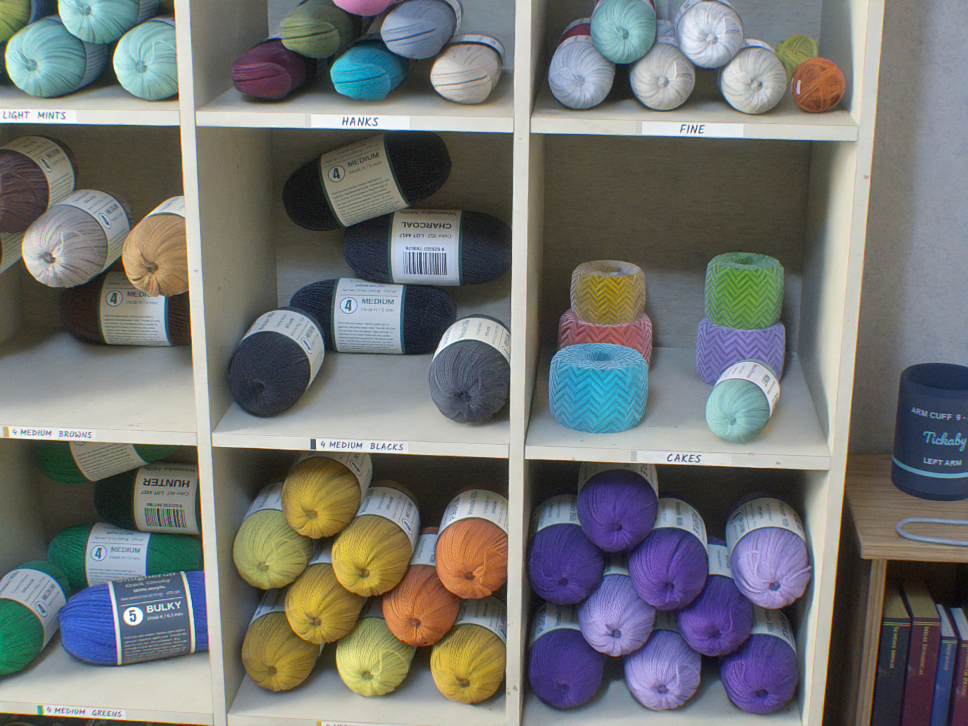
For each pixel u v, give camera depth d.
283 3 1.875
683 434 1.685
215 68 1.641
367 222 1.880
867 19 1.484
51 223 1.668
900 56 1.863
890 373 1.989
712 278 1.803
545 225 1.935
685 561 1.710
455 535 1.756
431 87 1.719
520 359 1.622
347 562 1.734
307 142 1.927
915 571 2.034
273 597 1.878
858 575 1.864
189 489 1.997
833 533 1.654
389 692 1.840
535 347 1.828
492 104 1.614
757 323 1.795
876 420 2.011
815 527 1.731
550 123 1.542
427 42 1.554
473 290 1.969
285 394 1.689
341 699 1.824
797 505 1.897
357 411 1.745
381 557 1.734
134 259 1.644
